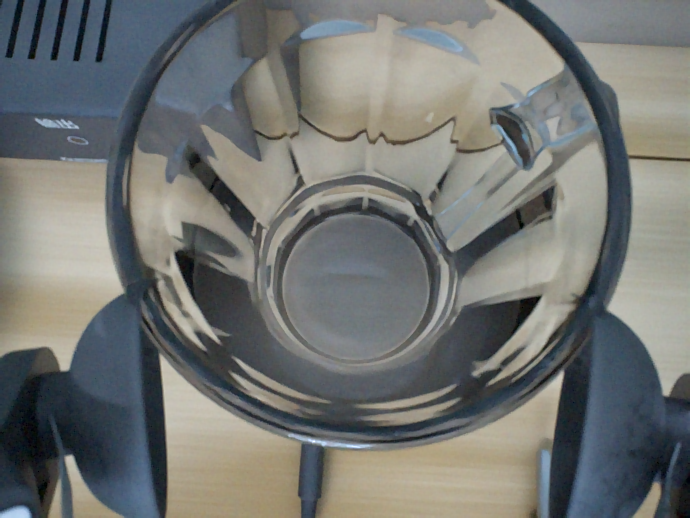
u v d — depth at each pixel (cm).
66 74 18.9
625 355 7.1
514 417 21.6
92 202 23.7
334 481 21.1
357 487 21.1
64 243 23.3
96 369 7.0
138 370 6.9
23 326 22.5
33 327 22.5
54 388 7.7
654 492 20.9
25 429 7.2
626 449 6.6
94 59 19.0
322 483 20.6
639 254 23.0
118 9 19.4
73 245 23.2
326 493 21.0
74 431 7.0
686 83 24.6
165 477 9.4
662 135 24.1
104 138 20.7
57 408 7.6
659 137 24.1
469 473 21.1
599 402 6.6
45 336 22.4
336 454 21.3
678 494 7.5
